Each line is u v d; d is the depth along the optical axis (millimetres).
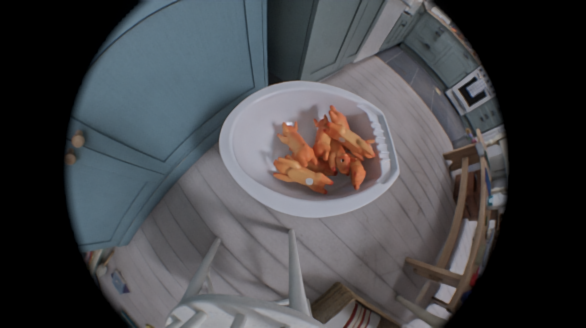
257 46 374
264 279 528
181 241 527
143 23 87
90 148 134
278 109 347
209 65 320
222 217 583
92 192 176
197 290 228
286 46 420
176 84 283
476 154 484
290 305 196
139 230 495
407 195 692
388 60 1096
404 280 551
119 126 200
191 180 606
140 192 405
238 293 494
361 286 541
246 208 604
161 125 337
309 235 599
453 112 1143
